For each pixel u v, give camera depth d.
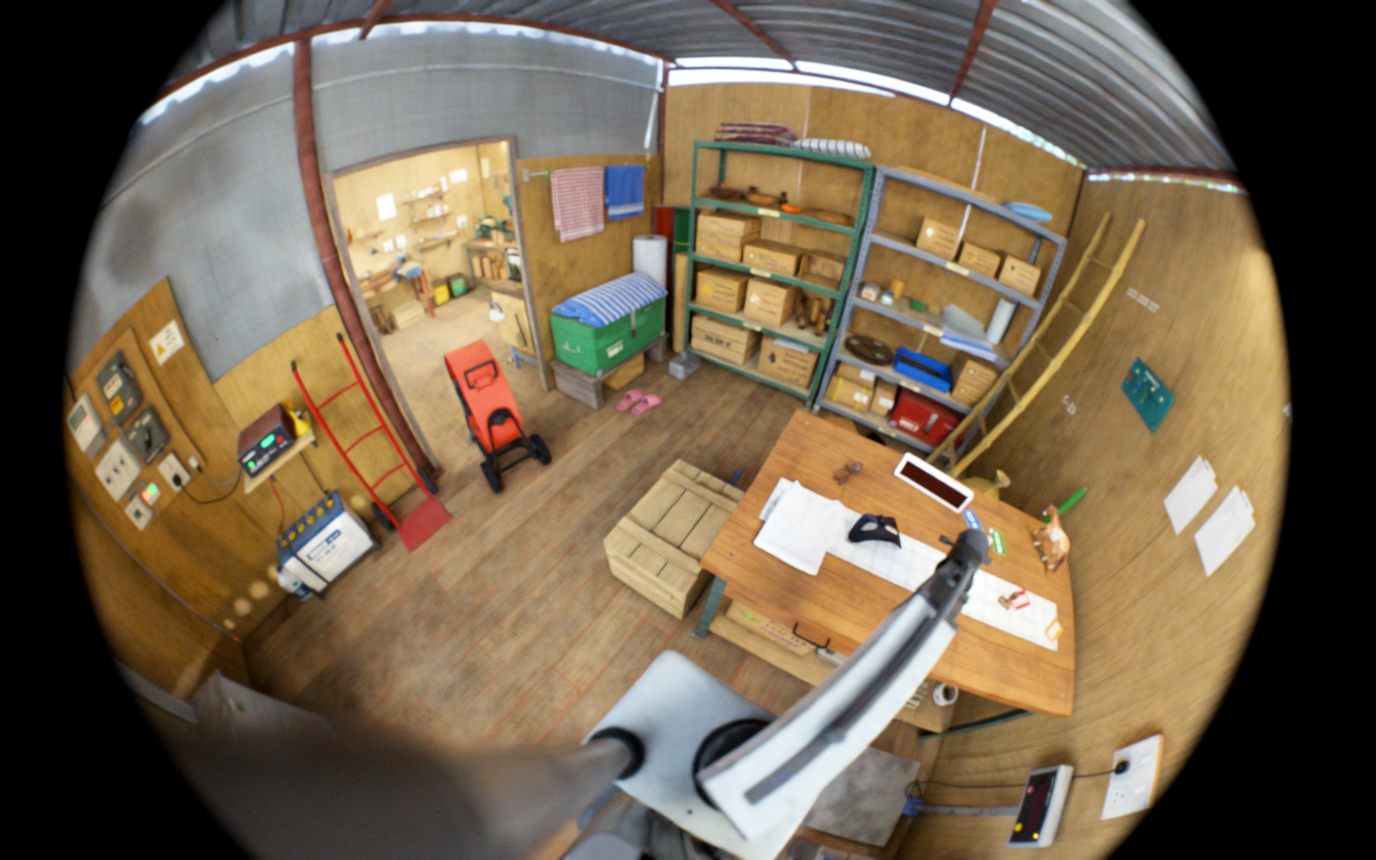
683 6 0.953
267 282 0.774
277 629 0.918
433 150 1.161
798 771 0.244
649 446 2.255
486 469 1.773
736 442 2.311
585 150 1.968
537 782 0.083
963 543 0.497
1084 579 0.615
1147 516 0.402
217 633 0.553
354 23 0.387
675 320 2.986
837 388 2.475
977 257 1.437
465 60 0.997
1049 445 1.168
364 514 1.566
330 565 1.221
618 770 0.234
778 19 0.984
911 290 2.084
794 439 1.189
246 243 0.607
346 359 1.253
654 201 2.740
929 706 0.889
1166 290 0.365
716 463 2.163
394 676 1.012
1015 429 1.598
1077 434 0.944
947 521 0.908
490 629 1.298
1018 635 0.575
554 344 2.523
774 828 0.262
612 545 1.334
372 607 1.236
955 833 0.366
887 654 0.343
